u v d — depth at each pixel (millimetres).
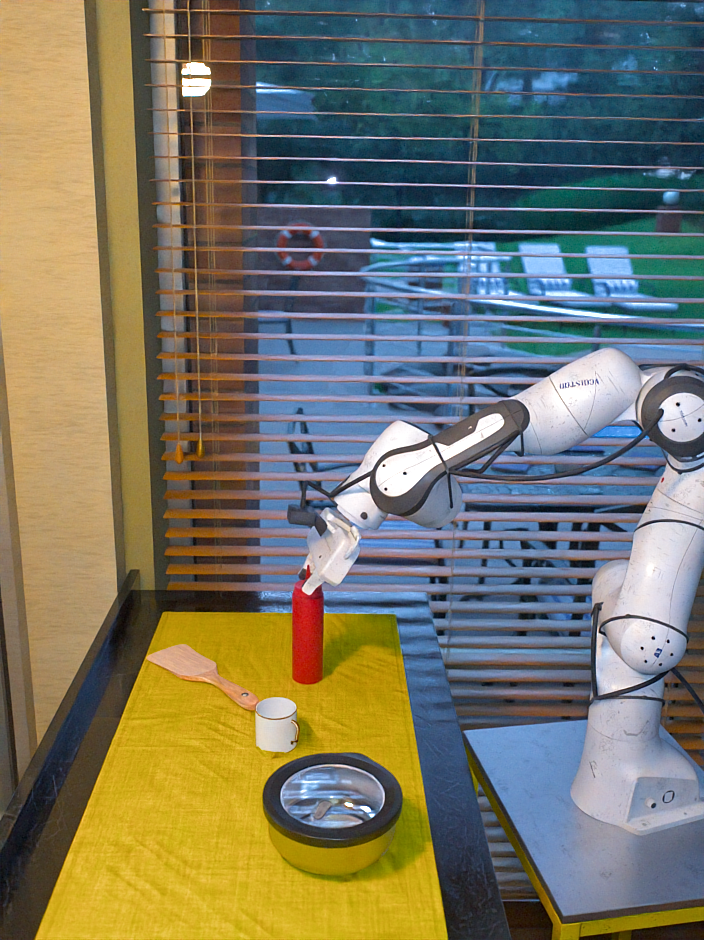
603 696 1445
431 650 1709
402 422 1498
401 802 1162
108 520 1839
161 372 2017
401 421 1502
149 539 1937
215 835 1208
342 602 1901
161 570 2045
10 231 1680
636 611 1349
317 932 1054
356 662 1658
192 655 1658
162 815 1245
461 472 1336
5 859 1128
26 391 1763
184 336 1894
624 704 1437
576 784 1537
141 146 1773
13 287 1708
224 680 1553
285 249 1864
